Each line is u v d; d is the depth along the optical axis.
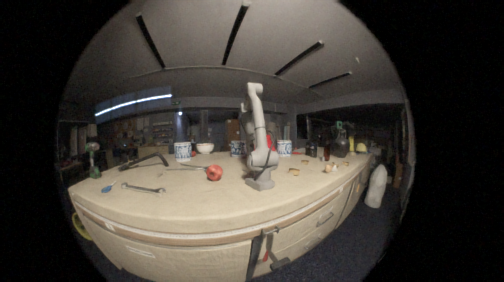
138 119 2.878
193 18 0.479
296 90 2.334
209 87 2.410
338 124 0.970
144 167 0.639
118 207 0.175
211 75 1.847
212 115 5.912
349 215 0.754
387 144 1.864
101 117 1.949
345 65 0.748
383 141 2.218
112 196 0.210
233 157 1.056
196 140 7.543
